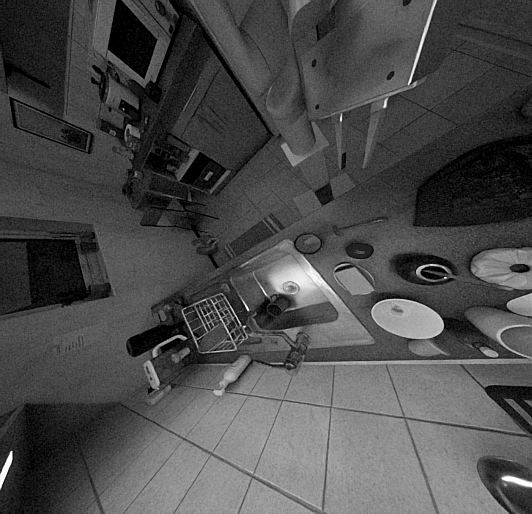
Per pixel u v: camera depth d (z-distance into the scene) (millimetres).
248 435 339
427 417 247
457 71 833
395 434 243
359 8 119
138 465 378
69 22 786
